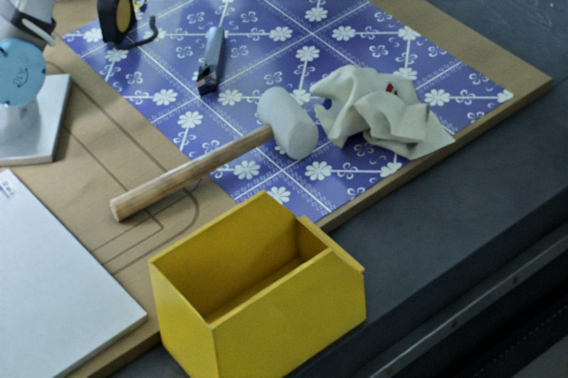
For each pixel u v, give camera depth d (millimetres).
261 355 1535
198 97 2021
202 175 1841
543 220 1819
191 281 1623
